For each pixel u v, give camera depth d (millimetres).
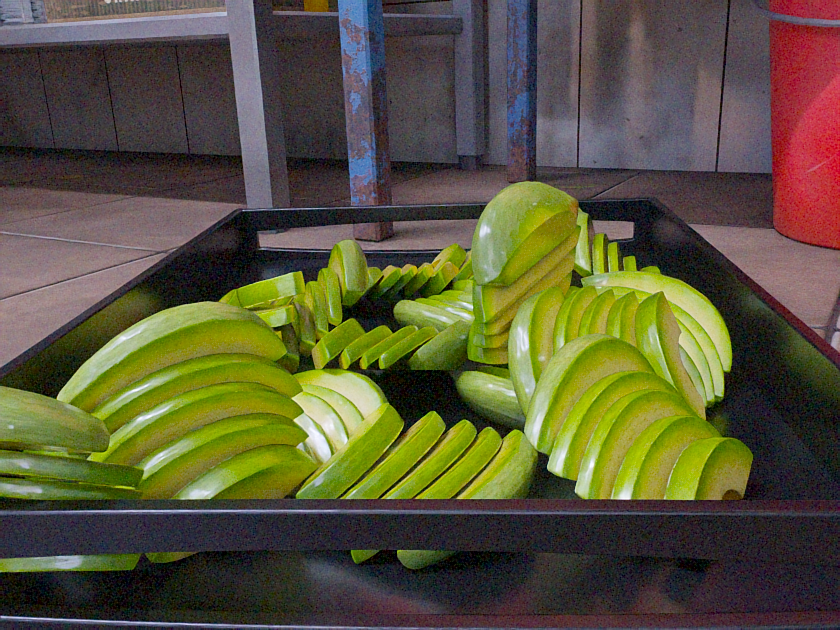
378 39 787
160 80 1635
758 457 358
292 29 901
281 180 888
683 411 333
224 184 1254
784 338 389
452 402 425
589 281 444
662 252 644
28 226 987
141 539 250
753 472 346
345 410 377
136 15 1039
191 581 290
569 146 1259
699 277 536
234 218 698
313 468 325
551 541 241
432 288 554
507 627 252
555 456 292
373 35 779
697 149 1169
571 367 309
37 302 675
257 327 311
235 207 1058
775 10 733
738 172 1150
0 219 1032
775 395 402
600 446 292
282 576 290
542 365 357
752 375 435
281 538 247
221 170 1406
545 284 417
